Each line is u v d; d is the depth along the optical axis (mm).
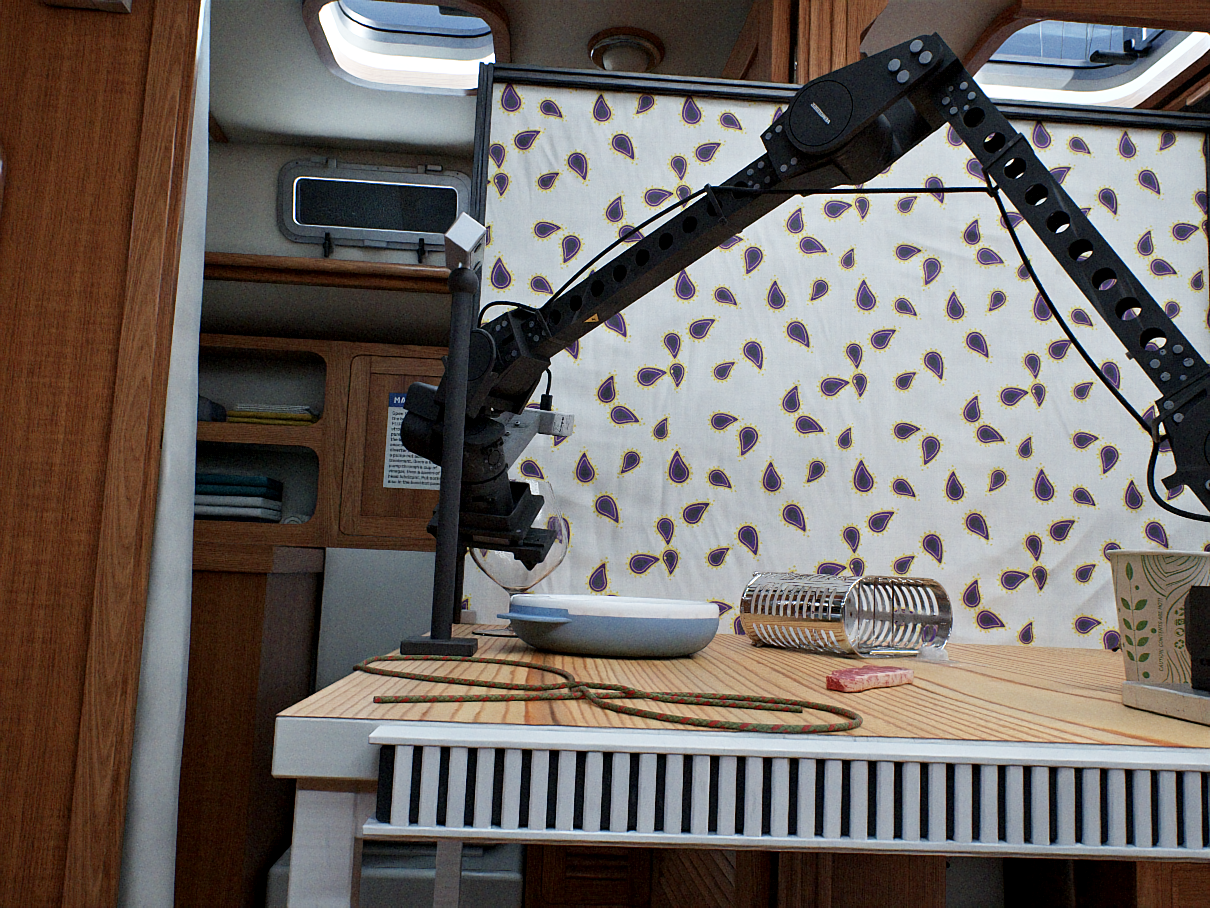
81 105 1486
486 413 1027
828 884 1426
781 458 1380
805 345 1401
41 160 1473
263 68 2291
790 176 839
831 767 478
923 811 481
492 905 2363
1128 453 1412
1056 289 1433
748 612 1113
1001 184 752
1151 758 496
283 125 2549
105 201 1473
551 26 2090
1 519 1411
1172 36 2158
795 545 1367
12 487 1417
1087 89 2351
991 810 480
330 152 2664
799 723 543
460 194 2672
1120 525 1399
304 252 2699
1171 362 674
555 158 1409
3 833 1364
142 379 1439
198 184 1594
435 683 652
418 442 1047
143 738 1488
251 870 2290
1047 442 1406
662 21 2058
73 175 1474
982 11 1985
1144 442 1415
